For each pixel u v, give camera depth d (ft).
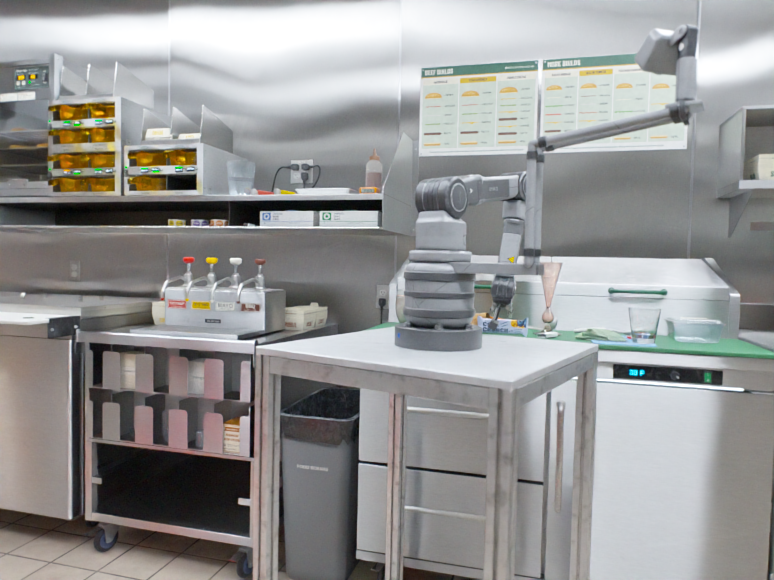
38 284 10.703
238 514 7.244
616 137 7.974
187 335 6.811
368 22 8.868
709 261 7.353
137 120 8.522
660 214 7.873
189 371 6.856
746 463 5.338
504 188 4.924
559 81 8.146
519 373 3.340
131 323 8.125
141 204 8.719
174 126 8.244
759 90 7.512
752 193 7.156
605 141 8.013
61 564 7.015
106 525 7.278
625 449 5.612
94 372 7.184
